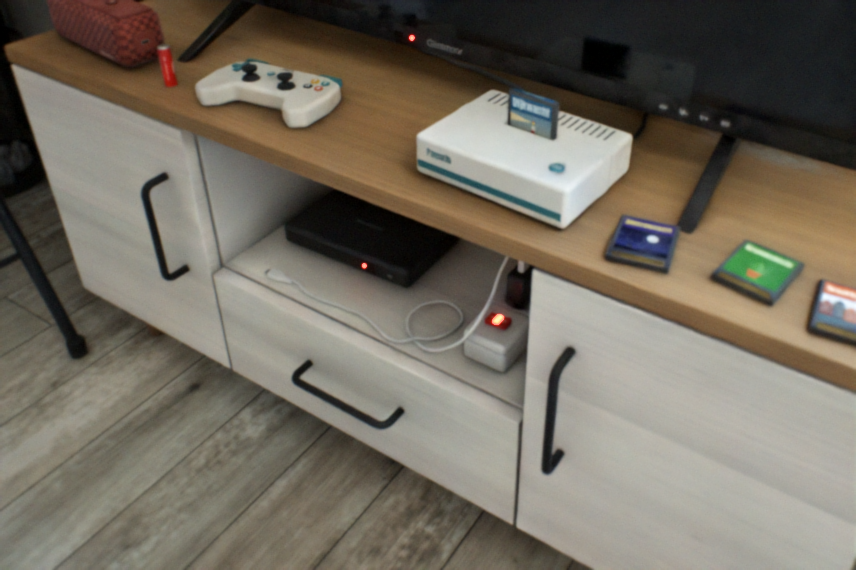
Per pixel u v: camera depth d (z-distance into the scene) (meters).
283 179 1.074
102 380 1.214
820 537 0.675
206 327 1.084
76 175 1.082
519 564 0.981
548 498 0.853
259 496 1.053
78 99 0.988
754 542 0.719
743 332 0.620
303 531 1.010
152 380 1.217
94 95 0.970
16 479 1.062
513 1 0.825
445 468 0.932
